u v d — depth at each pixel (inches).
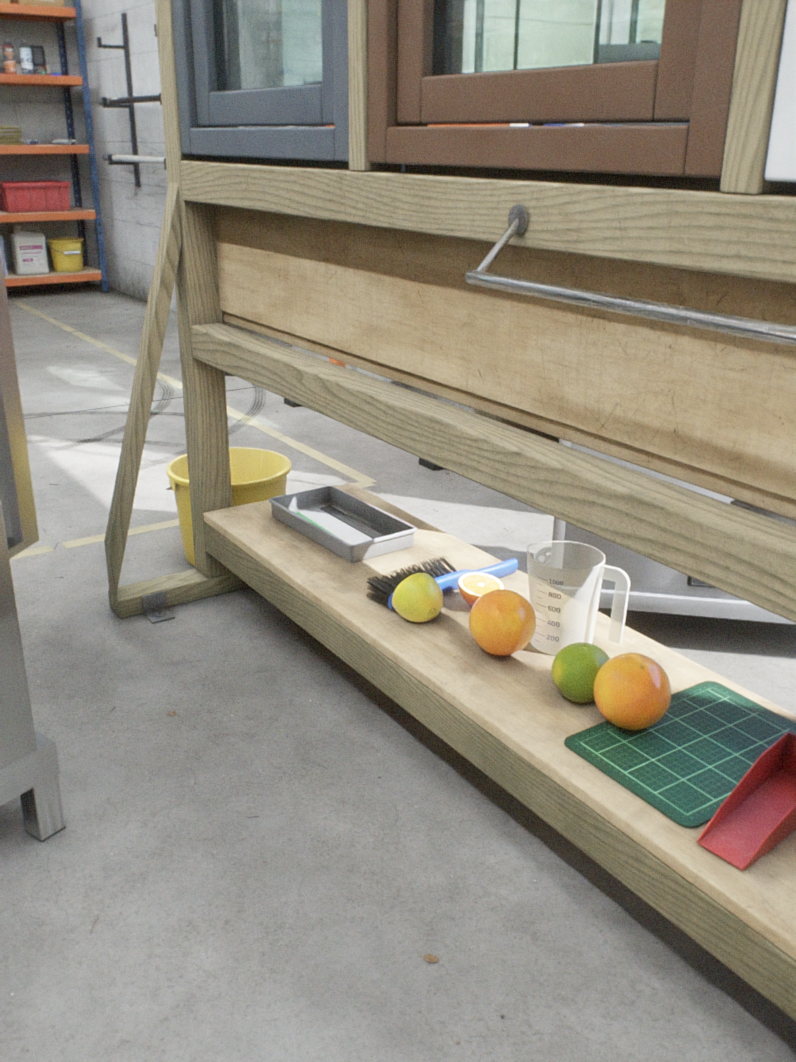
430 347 56.19
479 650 61.54
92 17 232.55
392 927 50.69
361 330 61.95
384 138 51.84
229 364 73.29
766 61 32.85
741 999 46.58
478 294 51.72
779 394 37.89
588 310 45.38
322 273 64.54
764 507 39.82
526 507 108.12
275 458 96.06
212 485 83.43
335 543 74.99
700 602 75.99
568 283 46.10
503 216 45.10
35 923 50.82
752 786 47.44
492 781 62.20
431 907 52.02
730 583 38.41
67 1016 45.48
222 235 75.87
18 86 240.67
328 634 68.46
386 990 46.96
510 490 48.61
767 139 33.65
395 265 57.47
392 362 59.74
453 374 54.89
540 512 106.71
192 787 61.47
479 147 45.77
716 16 34.24
